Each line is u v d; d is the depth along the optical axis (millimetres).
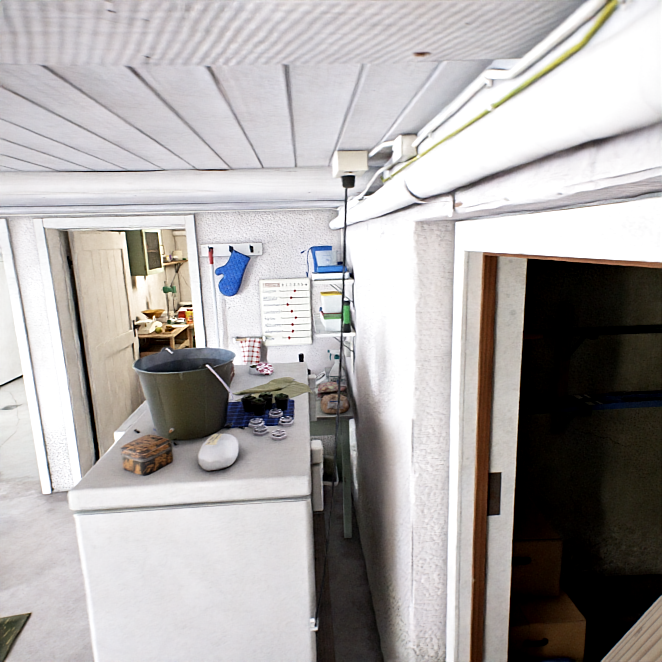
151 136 892
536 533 1639
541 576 1635
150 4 365
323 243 3059
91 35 413
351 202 2213
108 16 382
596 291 1882
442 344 1163
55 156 1086
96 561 1223
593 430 2006
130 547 1221
